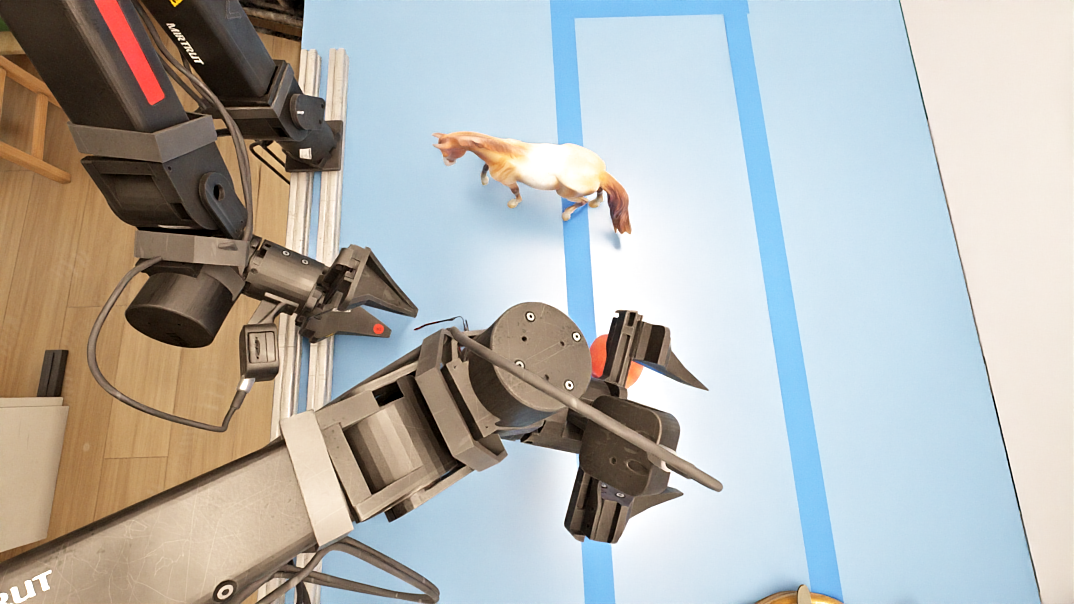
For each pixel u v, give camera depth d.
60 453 1.289
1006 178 0.530
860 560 0.517
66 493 1.270
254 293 0.428
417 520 0.526
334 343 0.568
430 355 0.268
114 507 1.263
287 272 0.431
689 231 0.598
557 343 0.254
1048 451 0.497
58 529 1.251
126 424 1.308
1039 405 0.504
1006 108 0.528
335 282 0.437
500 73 0.646
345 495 0.225
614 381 0.353
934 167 0.616
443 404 0.254
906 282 0.584
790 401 0.553
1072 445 0.474
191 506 0.192
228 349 1.352
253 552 0.196
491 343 0.236
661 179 0.613
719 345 0.567
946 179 0.606
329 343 0.554
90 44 0.276
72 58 0.281
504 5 0.669
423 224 0.600
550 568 0.515
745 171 0.615
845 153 0.621
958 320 0.573
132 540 0.178
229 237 0.389
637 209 0.604
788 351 0.565
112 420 1.310
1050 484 0.496
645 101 0.637
